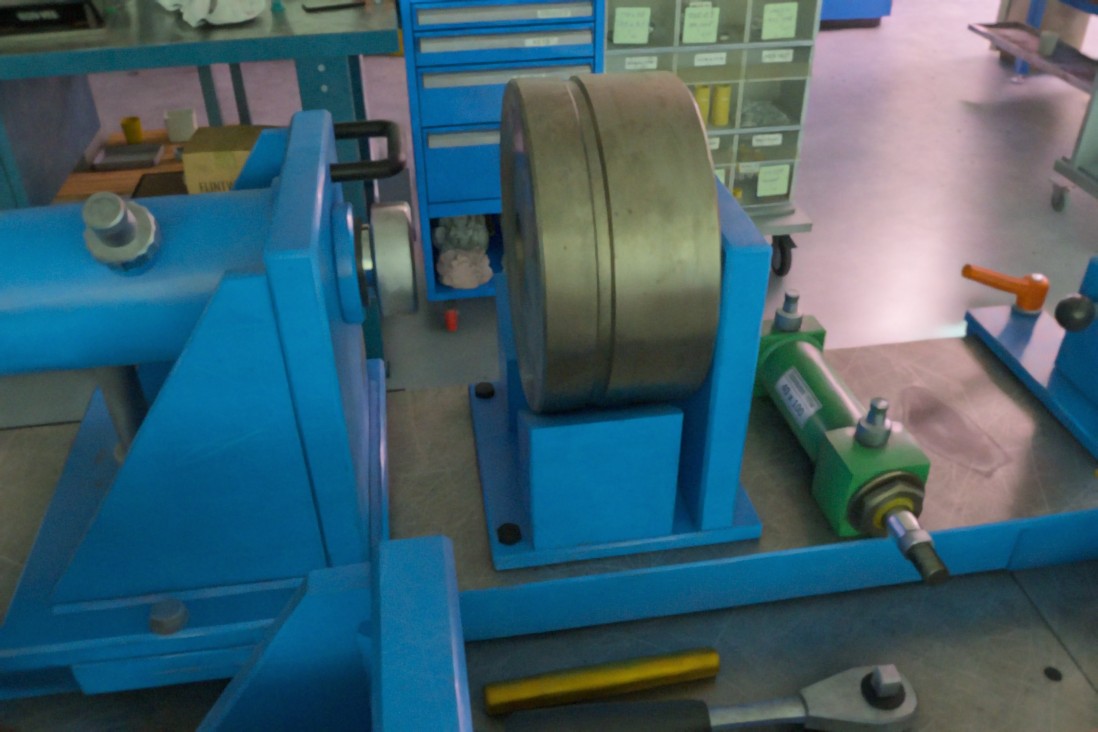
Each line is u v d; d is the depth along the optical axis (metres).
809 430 0.644
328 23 1.992
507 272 0.655
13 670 0.572
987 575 0.665
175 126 3.157
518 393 0.666
